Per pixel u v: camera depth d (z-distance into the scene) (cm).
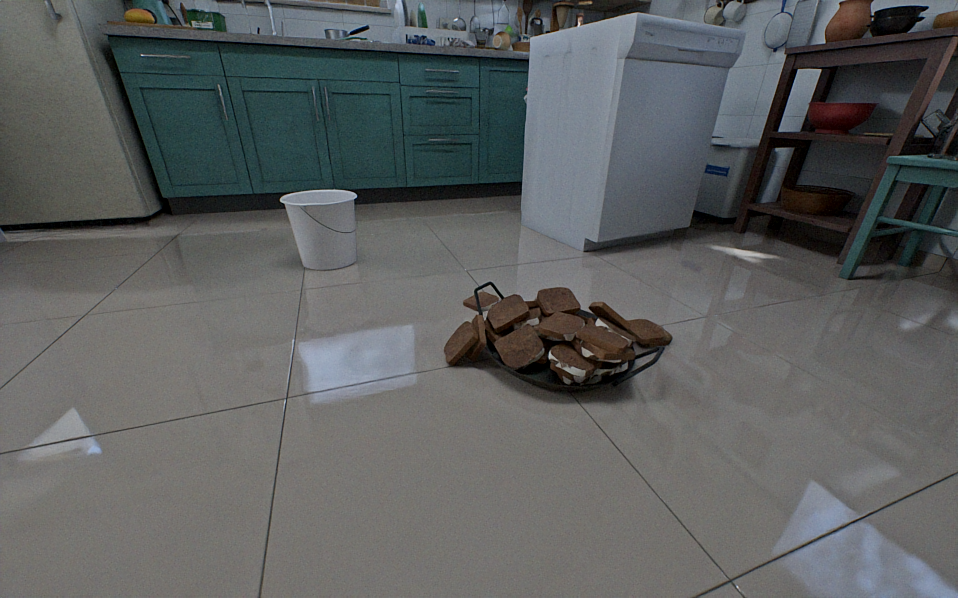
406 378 93.0
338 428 78.2
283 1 239.5
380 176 249.8
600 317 101.8
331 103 223.6
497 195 287.8
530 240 192.6
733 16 218.4
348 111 228.8
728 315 124.2
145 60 190.5
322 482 66.9
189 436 75.8
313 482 66.9
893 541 59.1
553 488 66.5
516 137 268.6
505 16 286.0
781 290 142.6
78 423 78.4
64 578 52.9
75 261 158.4
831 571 55.1
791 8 199.5
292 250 174.3
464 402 85.7
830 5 184.4
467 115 251.8
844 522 61.7
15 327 111.4
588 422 80.7
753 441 76.7
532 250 178.9
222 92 205.4
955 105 148.0
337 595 51.5
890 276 156.4
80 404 83.4
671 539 58.9
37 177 185.9
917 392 91.0
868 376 96.3
